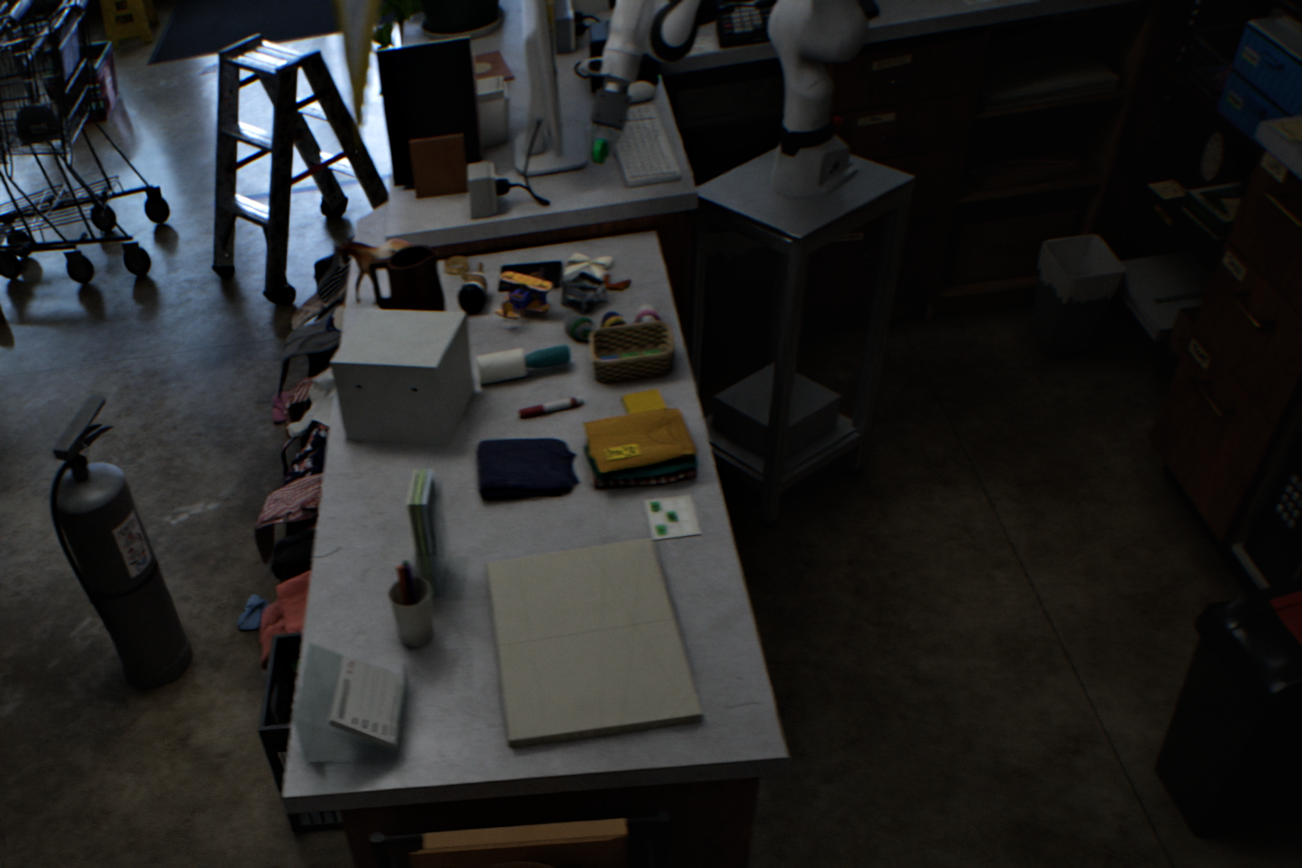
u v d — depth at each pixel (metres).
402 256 2.481
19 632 3.477
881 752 2.690
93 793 2.991
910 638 2.911
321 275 4.305
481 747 1.739
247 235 5.068
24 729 3.191
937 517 3.190
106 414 4.243
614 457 2.079
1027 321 3.737
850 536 3.193
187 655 3.242
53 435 4.203
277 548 3.265
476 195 2.706
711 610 1.856
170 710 3.151
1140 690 2.694
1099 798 2.519
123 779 3.007
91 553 2.874
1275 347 2.556
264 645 3.007
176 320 4.645
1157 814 2.471
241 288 4.742
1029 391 3.496
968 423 3.440
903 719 2.744
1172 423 2.986
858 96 3.286
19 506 3.929
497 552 2.034
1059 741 2.634
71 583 3.598
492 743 1.741
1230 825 2.412
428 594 1.840
